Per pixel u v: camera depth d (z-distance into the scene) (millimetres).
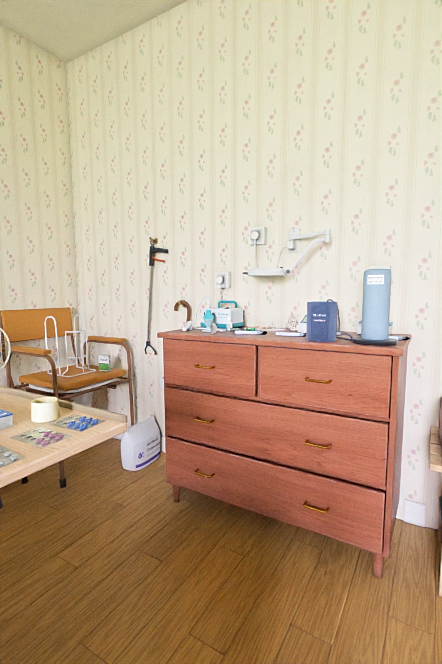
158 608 1150
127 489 1848
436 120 1379
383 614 1124
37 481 1932
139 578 1272
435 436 1368
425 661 980
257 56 1715
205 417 1539
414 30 1387
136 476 1977
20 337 2155
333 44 1539
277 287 1780
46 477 1973
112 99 2211
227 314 1699
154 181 2107
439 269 1423
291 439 1344
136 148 2152
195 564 1335
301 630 1072
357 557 1365
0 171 2072
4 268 2121
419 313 1474
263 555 1379
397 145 1454
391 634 1058
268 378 1367
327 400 1259
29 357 2282
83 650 1017
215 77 1839
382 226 1512
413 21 1385
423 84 1389
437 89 1368
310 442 1306
